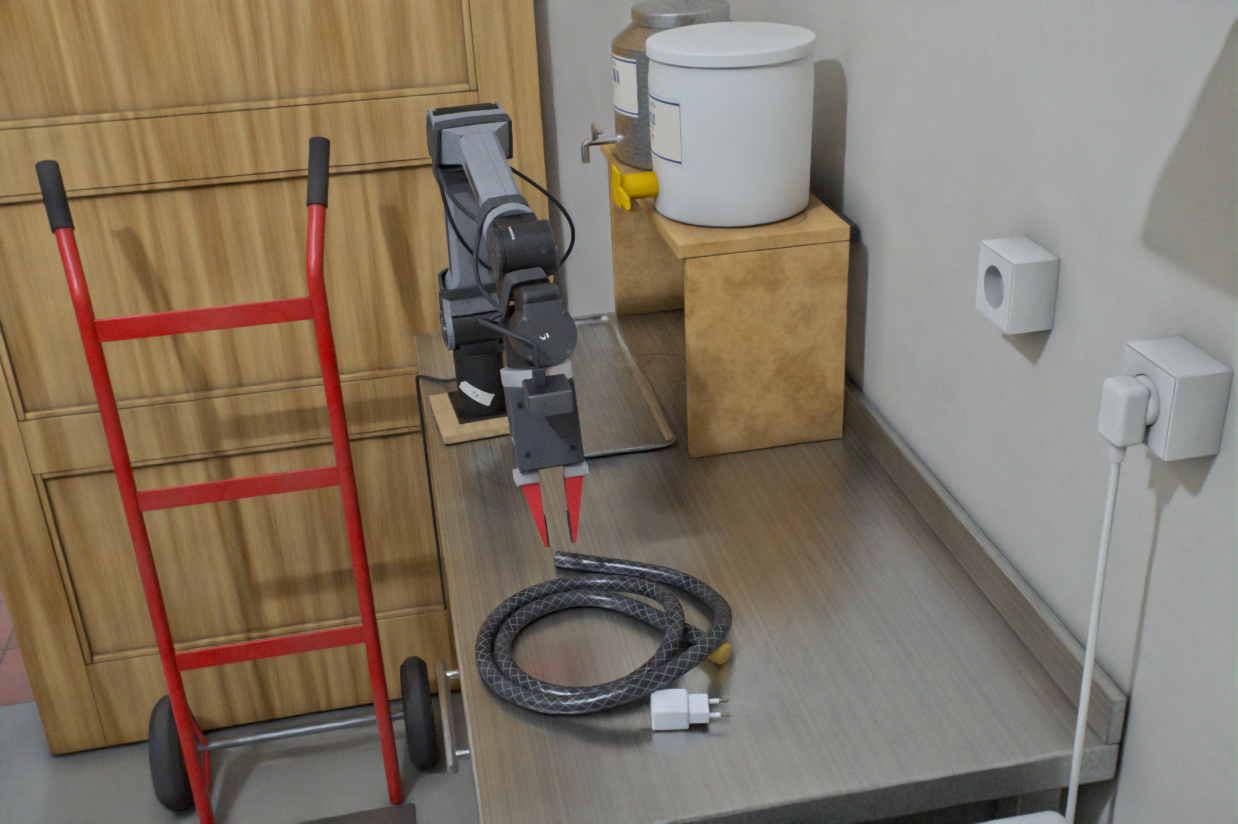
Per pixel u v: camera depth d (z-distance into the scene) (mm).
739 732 1136
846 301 1540
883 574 1346
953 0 1248
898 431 1530
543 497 1523
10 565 2253
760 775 1087
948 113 1289
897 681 1189
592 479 1556
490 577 1375
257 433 2237
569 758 1116
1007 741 1111
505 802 1072
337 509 2344
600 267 2277
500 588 1355
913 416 1478
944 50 1281
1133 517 1045
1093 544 1113
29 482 2196
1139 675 1067
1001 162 1191
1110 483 957
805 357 1562
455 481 1568
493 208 1289
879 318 1545
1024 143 1144
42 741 2488
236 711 2470
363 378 2234
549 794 1078
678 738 1132
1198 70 893
